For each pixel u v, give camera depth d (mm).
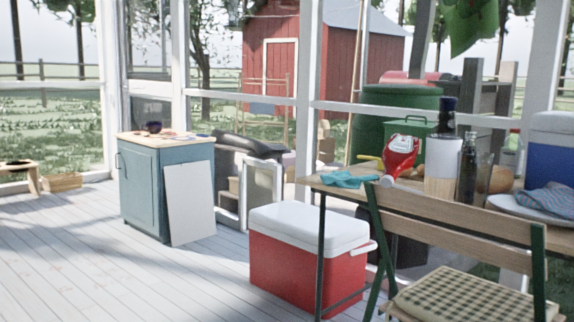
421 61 2224
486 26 2544
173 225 2686
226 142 3162
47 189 3725
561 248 948
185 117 3314
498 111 3072
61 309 1981
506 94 3022
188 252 2623
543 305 932
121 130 4044
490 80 2897
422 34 2107
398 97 2310
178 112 3300
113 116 4027
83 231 2900
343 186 1354
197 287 2215
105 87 4078
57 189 3721
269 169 2732
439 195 1150
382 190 1102
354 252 1984
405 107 2300
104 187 3939
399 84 2425
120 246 2682
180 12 3146
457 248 1032
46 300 2052
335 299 1966
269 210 2215
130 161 2817
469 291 1261
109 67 3960
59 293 2117
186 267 2427
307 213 2186
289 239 2023
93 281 2243
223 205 3289
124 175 2898
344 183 1380
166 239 2734
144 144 2654
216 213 3151
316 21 2359
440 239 1055
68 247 2644
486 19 2541
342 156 6521
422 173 1488
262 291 2193
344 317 1983
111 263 2451
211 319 1937
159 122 3007
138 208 2823
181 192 2722
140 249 2647
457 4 2607
